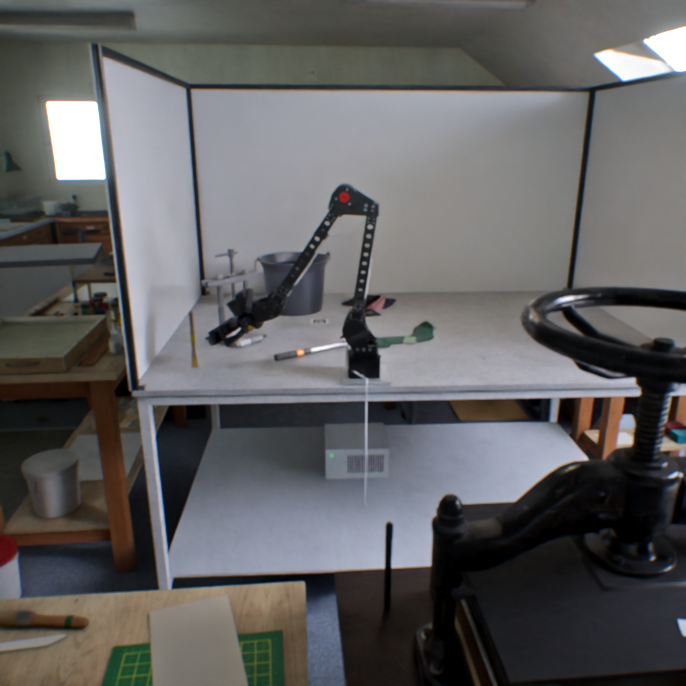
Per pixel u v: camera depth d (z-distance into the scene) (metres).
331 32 5.649
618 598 0.888
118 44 6.297
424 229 2.931
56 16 4.821
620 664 0.804
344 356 2.131
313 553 2.204
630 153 2.459
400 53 6.563
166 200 2.295
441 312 2.676
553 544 1.007
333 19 5.036
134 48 6.321
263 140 2.768
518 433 3.108
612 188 2.613
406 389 1.879
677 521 0.927
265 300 1.854
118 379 2.335
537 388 1.901
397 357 2.122
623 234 2.525
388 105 2.749
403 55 6.572
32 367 2.119
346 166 2.822
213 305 2.780
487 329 2.437
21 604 1.214
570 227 2.964
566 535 0.922
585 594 0.897
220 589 1.255
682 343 2.126
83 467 2.824
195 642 1.118
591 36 4.410
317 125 2.760
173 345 2.240
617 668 0.799
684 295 0.994
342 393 1.883
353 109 2.747
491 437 3.066
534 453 2.910
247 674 1.053
